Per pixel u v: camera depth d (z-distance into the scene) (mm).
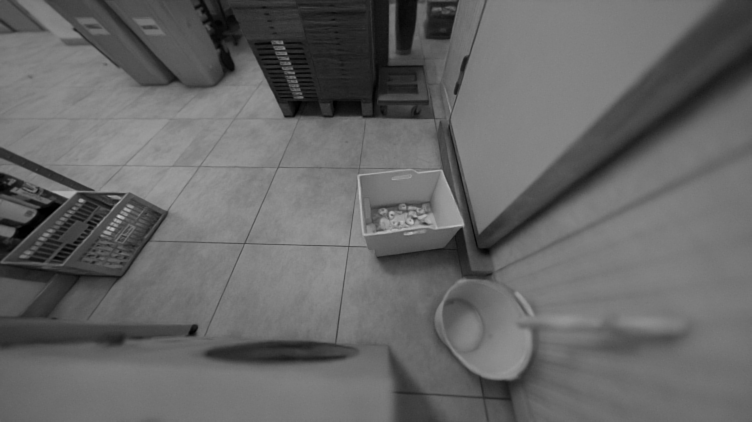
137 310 881
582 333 457
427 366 749
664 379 320
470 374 734
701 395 282
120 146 1499
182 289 924
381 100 1449
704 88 282
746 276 249
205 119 1662
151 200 1213
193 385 272
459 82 1133
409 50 2308
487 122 780
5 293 783
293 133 1530
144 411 259
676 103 293
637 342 355
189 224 1113
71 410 261
